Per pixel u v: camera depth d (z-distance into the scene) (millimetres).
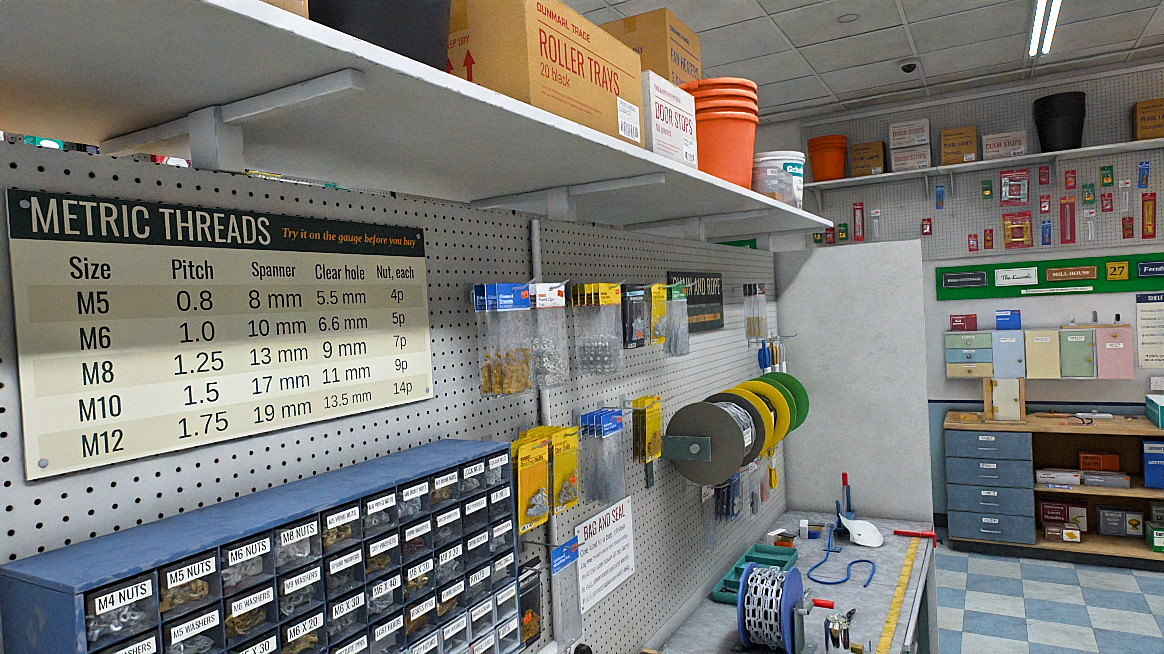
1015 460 4773
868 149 5438
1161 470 4560
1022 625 3878
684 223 2534
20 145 750
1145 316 4848
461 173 1505
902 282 3086
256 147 1187
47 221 764
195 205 914
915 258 3057
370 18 909
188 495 892
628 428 1963
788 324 3333
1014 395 4856
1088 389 5027
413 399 1234
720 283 2647
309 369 1049
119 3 638
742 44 4104
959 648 3670
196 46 746
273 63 807
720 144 2176
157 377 858
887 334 3125
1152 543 4537
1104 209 4860
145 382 846
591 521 1756
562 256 1694
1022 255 5183
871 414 3173
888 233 5596
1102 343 4780
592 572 1751
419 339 1253
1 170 735
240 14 678
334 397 1087
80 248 791
